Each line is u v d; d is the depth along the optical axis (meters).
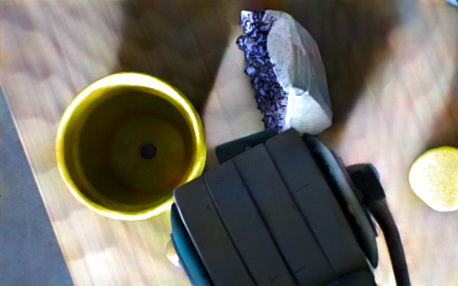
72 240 0.978
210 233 0.488
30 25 0.992
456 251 0.954
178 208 0.501
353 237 0.487
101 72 0.985
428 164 0.946
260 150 0.507
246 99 0.975
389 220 0.515
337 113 0.968
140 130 0.970
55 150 0.888
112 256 0.974
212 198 0.498
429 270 0.954
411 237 0.957
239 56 0.977
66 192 0.981
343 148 0.966
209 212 0.492
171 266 0.970
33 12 0.993
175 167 0.965
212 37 0.980
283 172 0.492
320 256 0.487
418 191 0.946
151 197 0.937
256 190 0.491
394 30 0.969
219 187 0.499
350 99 0.968
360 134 0.966
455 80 0.963
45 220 1.852
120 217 0.879
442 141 0.960
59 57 0.989
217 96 0.977
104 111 0.931
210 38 0.980
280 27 0.845
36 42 0.991
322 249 0.487
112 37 0.986
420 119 0.963
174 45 0.982
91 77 0.986
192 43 0.981
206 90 0.978
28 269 1.849
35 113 0.987
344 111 0.968
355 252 0.489
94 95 0.901
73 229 0.978
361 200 0.500
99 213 0.882
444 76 0.963
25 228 1.854
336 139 0.967
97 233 0.977
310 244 0.485
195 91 0.978
